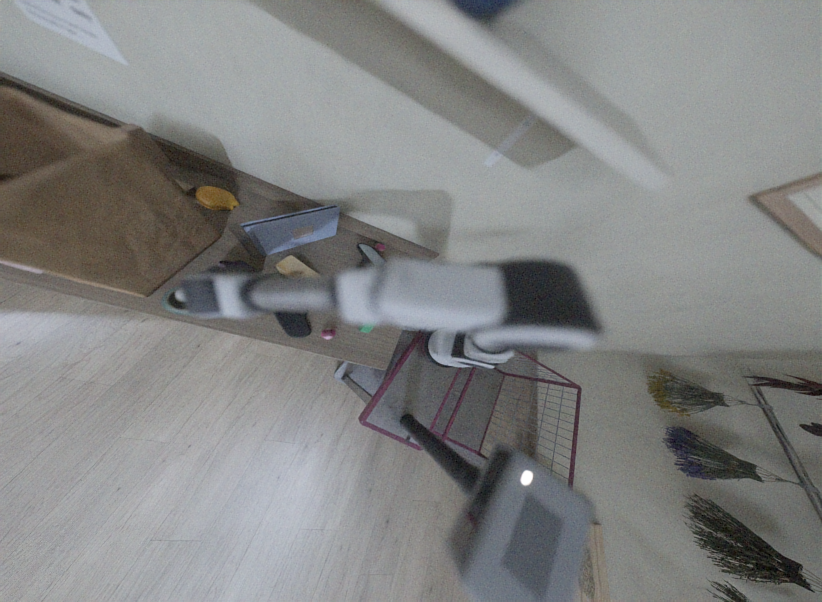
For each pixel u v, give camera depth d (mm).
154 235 394
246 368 1139
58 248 284
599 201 425
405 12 144
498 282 171
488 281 172
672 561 890
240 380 1109
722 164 321
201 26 314
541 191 435
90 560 752
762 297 576
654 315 814
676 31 223
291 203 661
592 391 1430
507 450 272
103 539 778
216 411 1028
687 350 1077
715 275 541
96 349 964
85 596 722
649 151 220
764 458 843
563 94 165
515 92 169
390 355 603
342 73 327
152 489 864
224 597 823
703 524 814
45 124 294
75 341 951
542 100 170
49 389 870
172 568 806
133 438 899
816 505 691
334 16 272
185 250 478
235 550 879
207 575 829
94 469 832
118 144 281
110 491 825
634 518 1025
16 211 236
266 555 904
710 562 826
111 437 879
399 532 1097
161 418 952
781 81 237
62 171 249
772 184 330
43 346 911
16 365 864
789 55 221
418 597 1025
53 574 717
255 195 651
